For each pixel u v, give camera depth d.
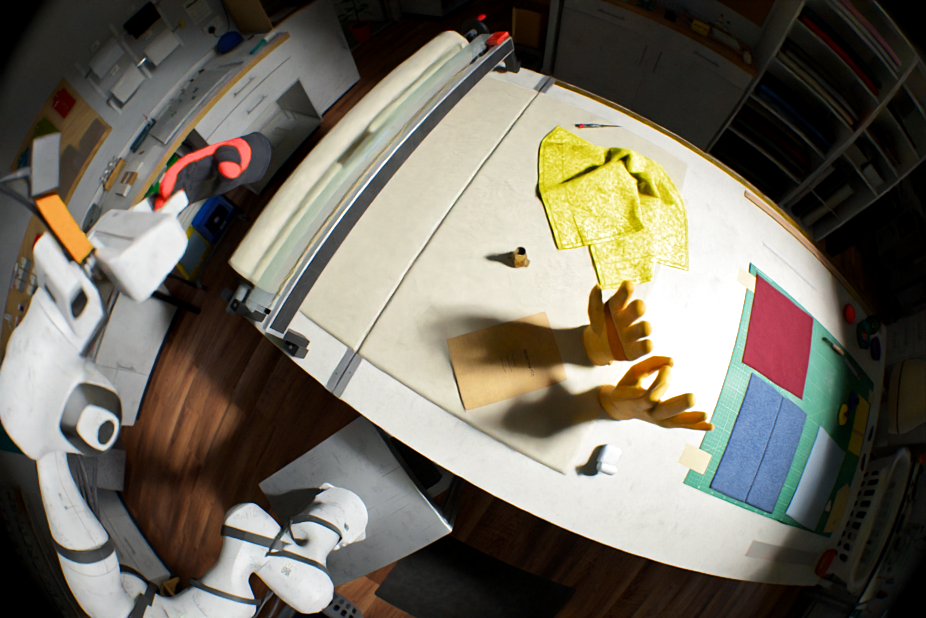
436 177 0.771
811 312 0.613
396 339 0.661
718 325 0.630
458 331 0.660
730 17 1.019
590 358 0.619
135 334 1.324
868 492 0.373
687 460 0.550
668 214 0.710
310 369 0.652
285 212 0.609
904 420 0.338
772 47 0.832
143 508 1.272
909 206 0.834
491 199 0.744
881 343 0.536
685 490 0.530
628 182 0.703
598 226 0.703
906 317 0.987
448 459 0.589
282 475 0.746
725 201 0.724
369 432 0.780
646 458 0.562
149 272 0.176
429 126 0.676
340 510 0.635
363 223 0.745
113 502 1.100
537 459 0.579
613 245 0.690
